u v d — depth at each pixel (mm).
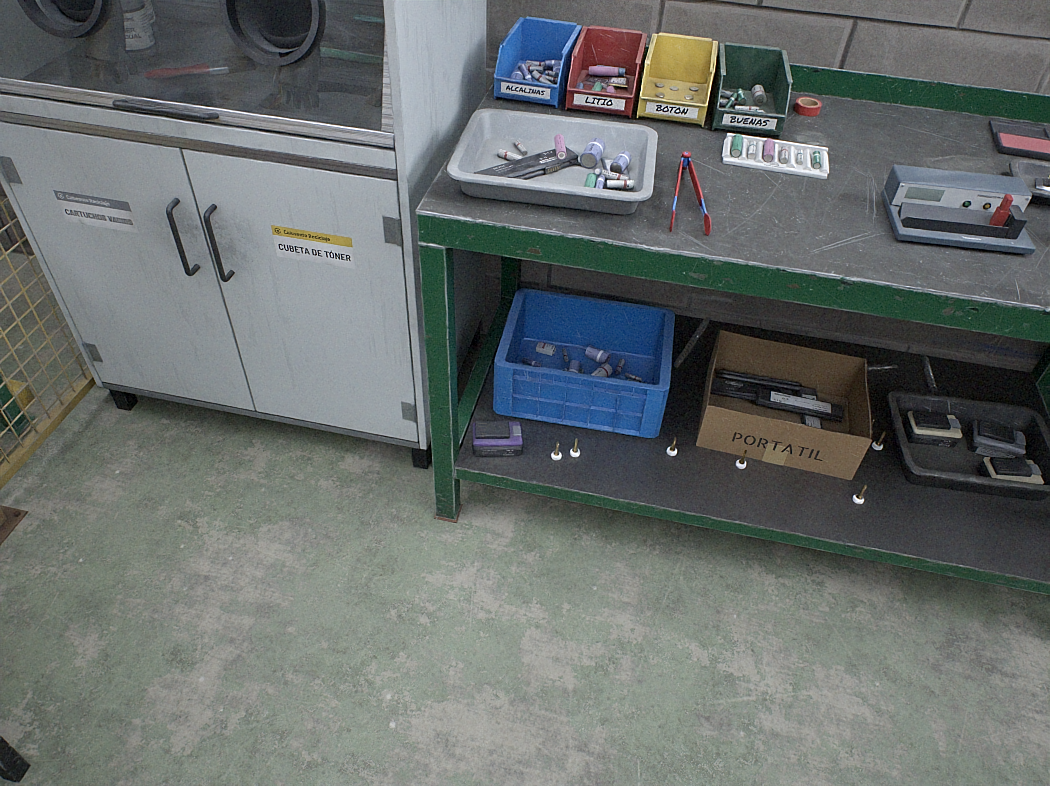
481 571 1815
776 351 1944
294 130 1406
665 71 1722
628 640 1706
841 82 1697
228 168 1489
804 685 1650
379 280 1599
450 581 1793
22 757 1444
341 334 1728
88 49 1492
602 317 1985
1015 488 1714
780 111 1581
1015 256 1295
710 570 1843
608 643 1699
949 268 1262
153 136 1476
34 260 2597
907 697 1640
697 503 1728
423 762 1506
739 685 1644
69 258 1747
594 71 1711
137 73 1539
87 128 1496
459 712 1578
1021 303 1202
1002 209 1279
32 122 1513
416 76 1371
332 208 1502
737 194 1402
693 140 1545
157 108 1396
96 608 1708
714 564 1856
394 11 1222
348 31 1711
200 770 1479
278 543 1847
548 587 1792
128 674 1606
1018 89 1644
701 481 1773
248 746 1514
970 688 1660
